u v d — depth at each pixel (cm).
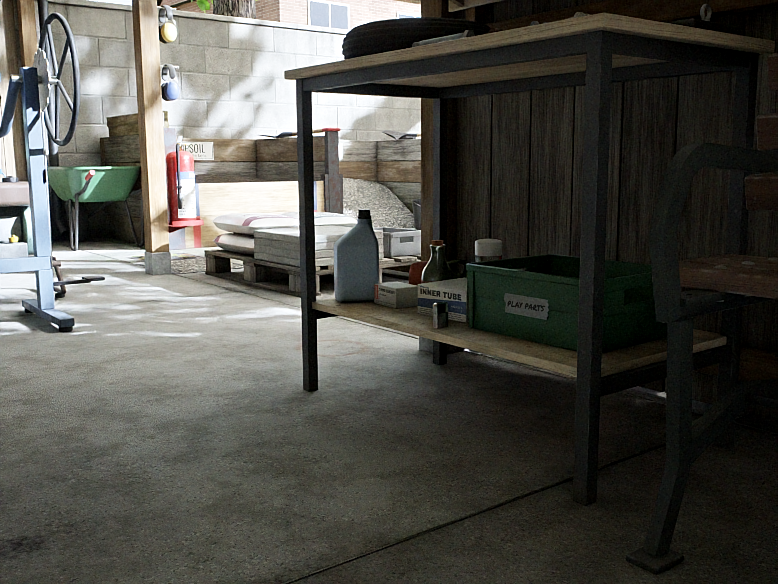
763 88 168.6
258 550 125.6
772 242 170.4
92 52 636.2
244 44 713.6
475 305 173.0
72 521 136.2
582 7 197.8
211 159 694.4
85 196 557.3
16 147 606.4
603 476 154.2
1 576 118.2
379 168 798.9
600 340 137.6
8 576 118.2
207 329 292.5
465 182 242.9
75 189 552.9
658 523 120.3
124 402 203.8
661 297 114.0
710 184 180.2
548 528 132.5
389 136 822.4
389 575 117.8
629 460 162.3
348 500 144.0
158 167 429.3
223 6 790.6
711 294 118.3
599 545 126.6
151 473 157.1
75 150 637.6
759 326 174.5
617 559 122.1
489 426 183.6
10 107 301.7
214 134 706.8
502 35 142.3
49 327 297.8
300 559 122.7
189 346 265.6
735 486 149.1
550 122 214.6
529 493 147.2
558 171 214.2
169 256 438.6
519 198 226.2
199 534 131.2
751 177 141.1
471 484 150.8
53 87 607.2
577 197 210.0
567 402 201.5
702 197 182.0
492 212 235.2
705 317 184.5
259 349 260.7
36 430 182.8
